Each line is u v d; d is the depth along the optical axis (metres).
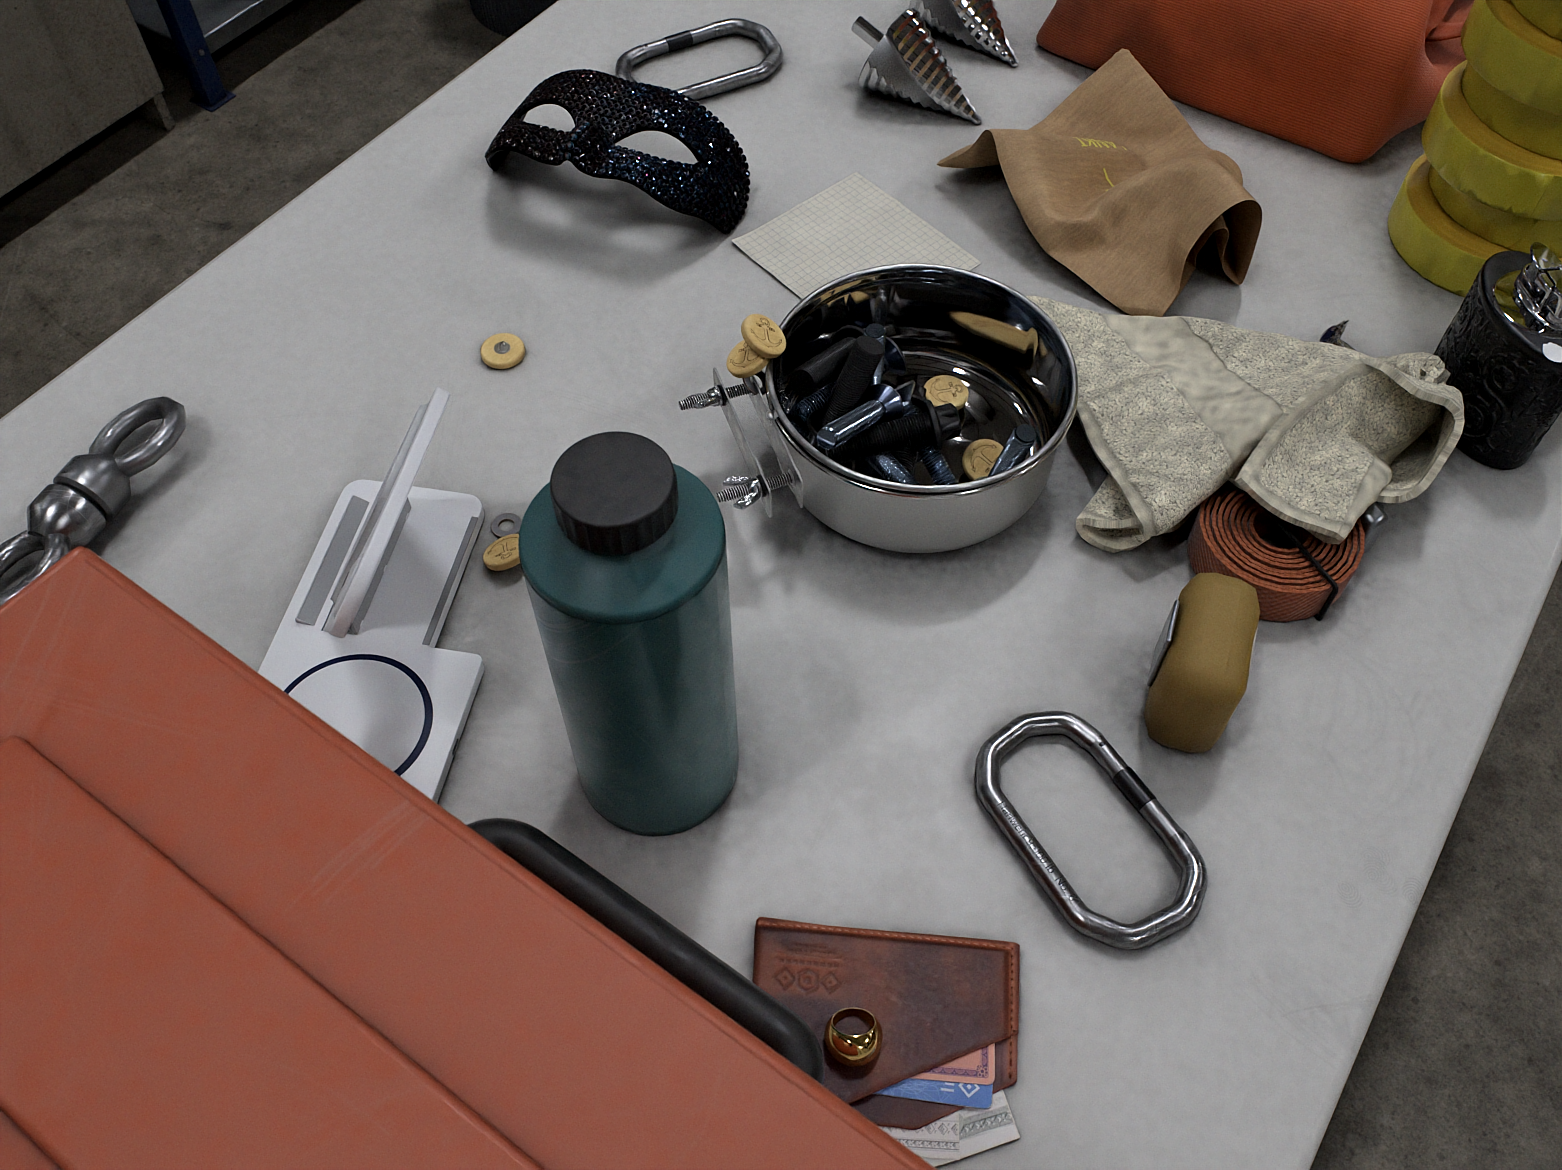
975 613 0.677
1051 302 0.782
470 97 0.920
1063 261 0.806
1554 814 1.617
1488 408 0.709
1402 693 0.651
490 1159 0.286
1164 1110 0.540
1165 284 0.787
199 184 2.283
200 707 0.354
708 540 0.476
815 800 0.618
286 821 0.335
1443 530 0.708
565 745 0.634
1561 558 0.703
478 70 0.938
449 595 0.673
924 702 0.648
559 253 0.830
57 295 2.129
